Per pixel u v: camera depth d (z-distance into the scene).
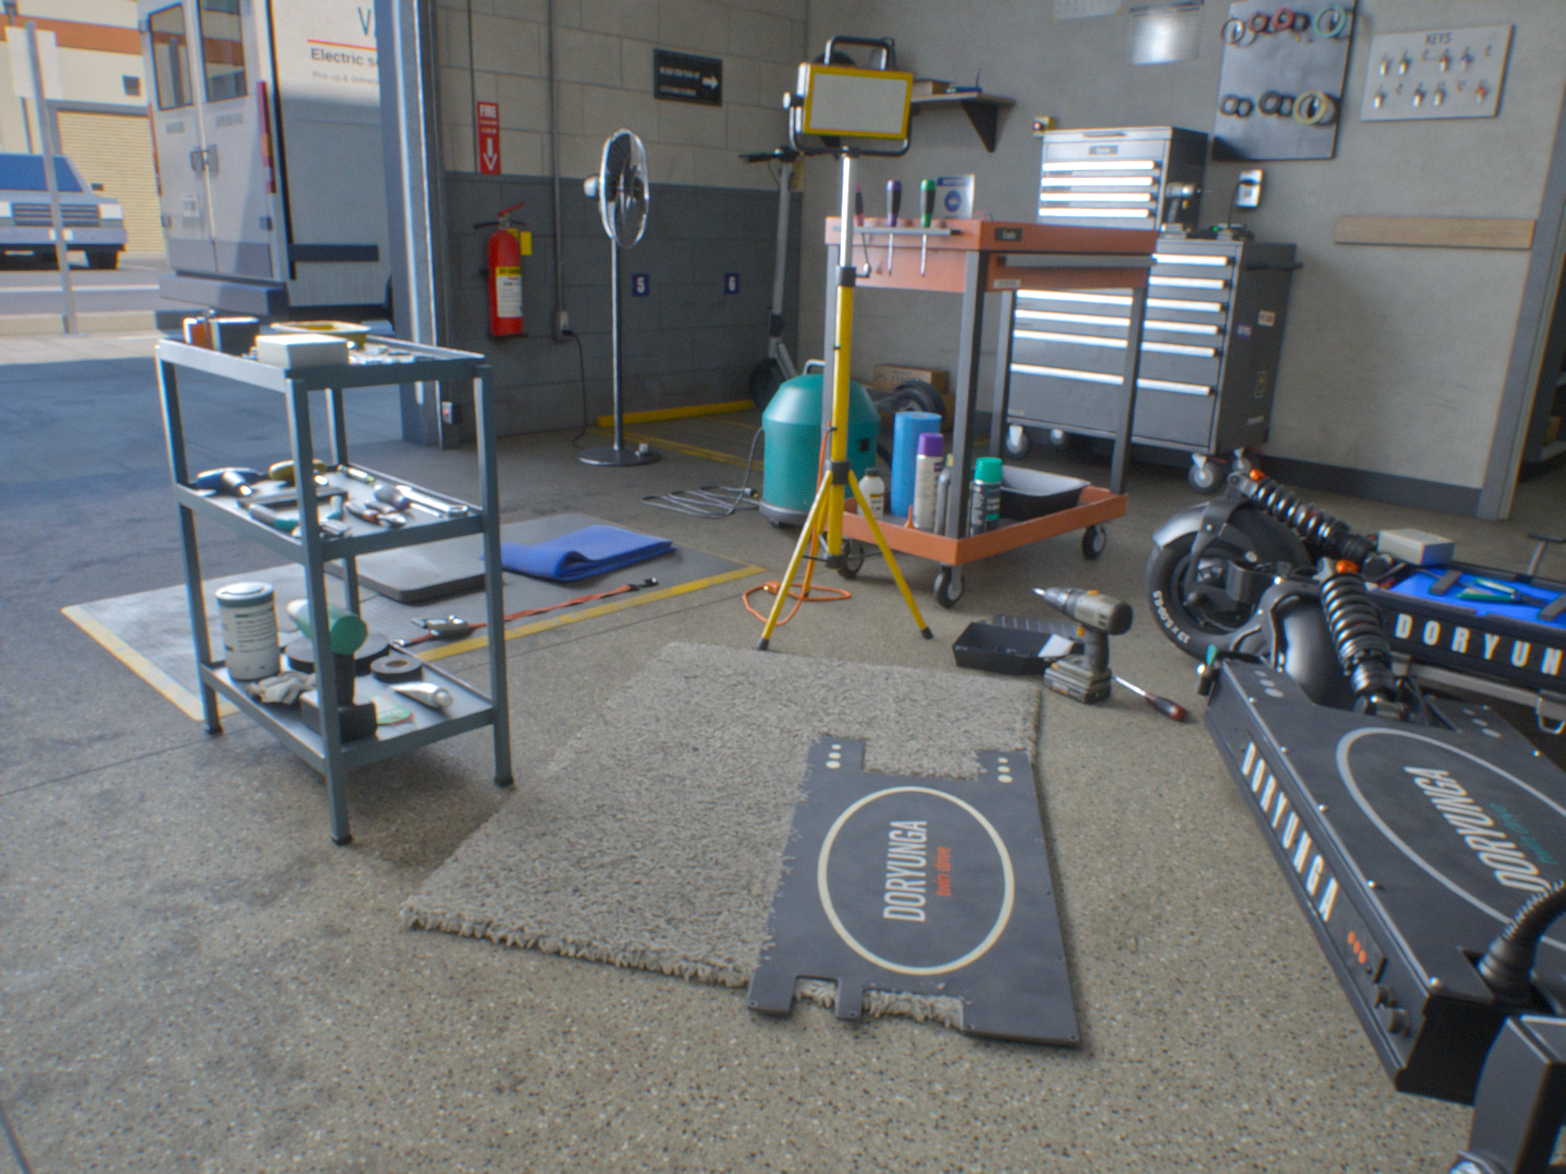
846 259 2.318
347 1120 1.117
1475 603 1.957
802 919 1.442
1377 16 3.733
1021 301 4.348
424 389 4.466
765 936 1.404
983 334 5.076
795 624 2.582
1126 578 3.007
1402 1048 0.917
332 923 1.433
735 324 5.556
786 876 1.537
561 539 3.092
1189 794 1.835
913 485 2.963
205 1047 1.209
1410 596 1.944
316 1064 1.191
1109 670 2.185
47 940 1.379
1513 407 3.669
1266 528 2.213
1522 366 3.629
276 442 4.522
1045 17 4.569
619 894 1.483
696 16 4.974
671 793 1.756
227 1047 1.211
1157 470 4.452
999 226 2.423
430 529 1.623
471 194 4.421
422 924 1.427
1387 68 3.731
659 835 1.632
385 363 1.518
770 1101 1.160
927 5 4.946
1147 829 1.722
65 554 2.956
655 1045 1.236
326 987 1.312
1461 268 3.707
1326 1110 1.165
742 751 1.902
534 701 2.124
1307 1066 1.228
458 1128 1.112
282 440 4.566
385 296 7.171
